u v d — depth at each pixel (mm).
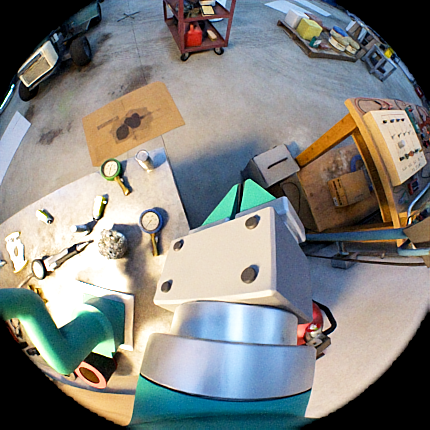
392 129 565
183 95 1544
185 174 1448
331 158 1320
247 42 1710
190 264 95
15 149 1357
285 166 1155
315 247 1251
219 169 1471
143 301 471
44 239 468
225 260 83
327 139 886
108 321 378
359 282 584
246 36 1729
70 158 1401
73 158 1403
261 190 128
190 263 95
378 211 1321
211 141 1498
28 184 1335
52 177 1366
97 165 1406
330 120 1627
